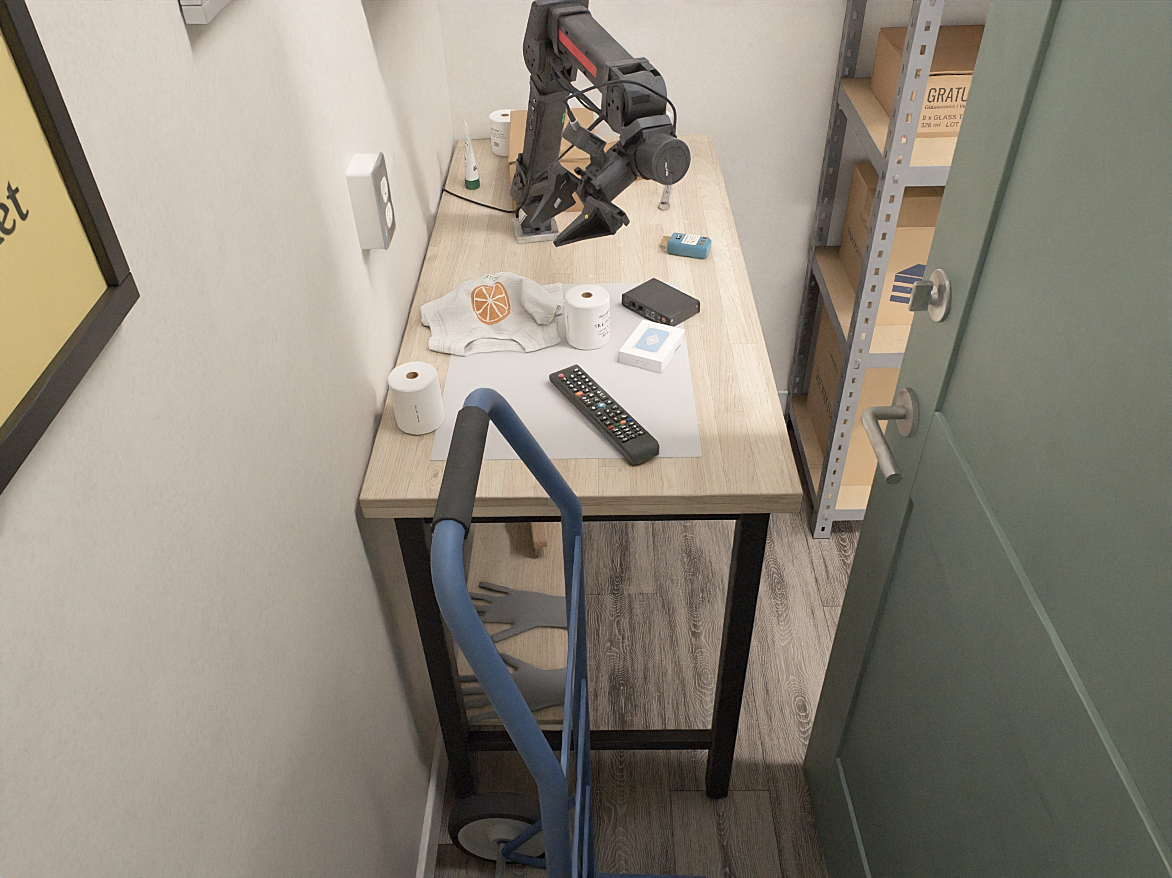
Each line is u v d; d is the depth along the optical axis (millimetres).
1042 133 822
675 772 1809
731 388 1360
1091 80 742
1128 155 697
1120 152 707
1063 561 813
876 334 1965
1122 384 716
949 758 1087
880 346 1931
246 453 851
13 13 490
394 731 1429
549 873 884
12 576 512
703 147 2025
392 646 1424
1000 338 918
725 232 1726
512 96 2044
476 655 709
